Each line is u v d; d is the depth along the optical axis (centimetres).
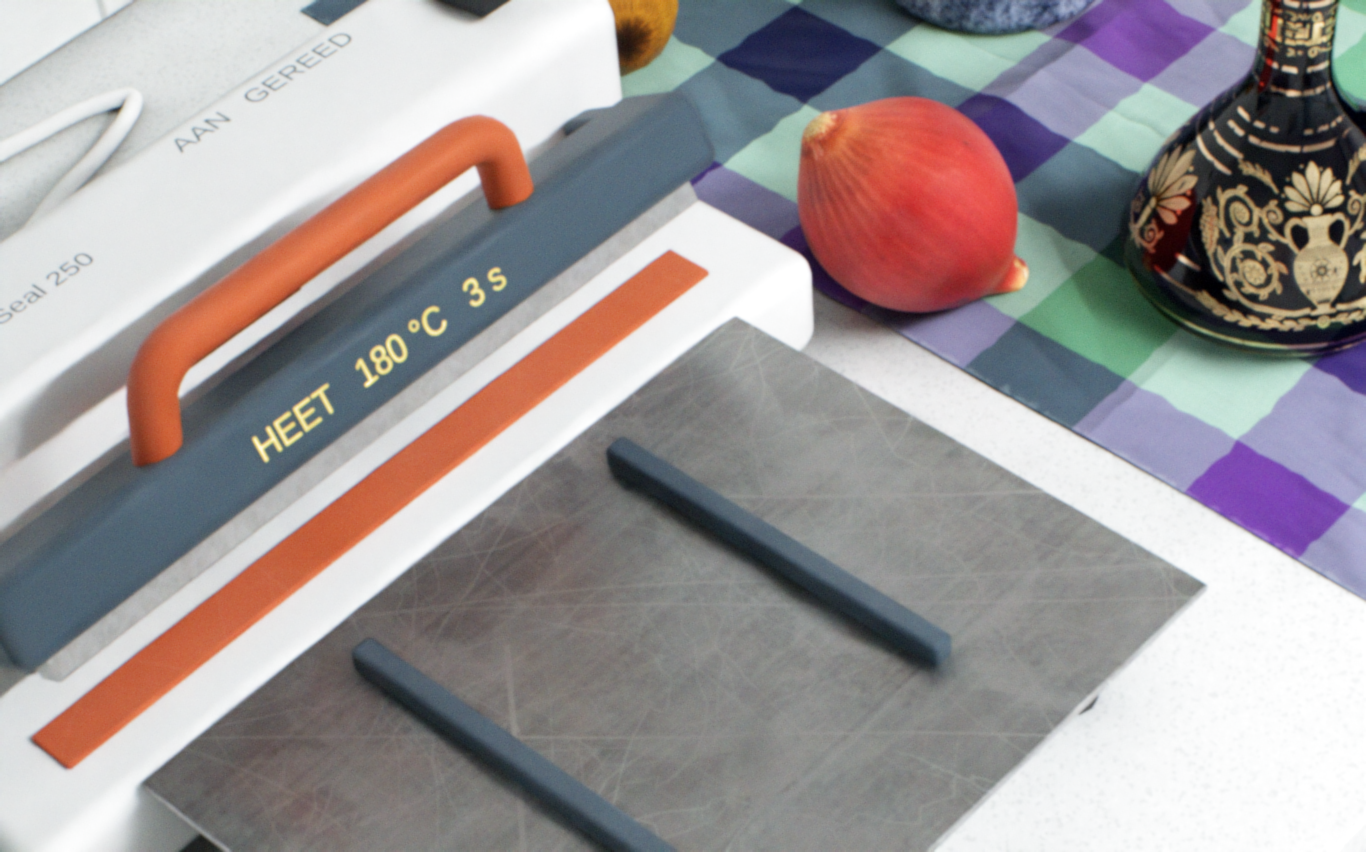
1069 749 83.9
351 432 80.7
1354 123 90.5
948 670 79.5
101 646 76.6
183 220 82.3
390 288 80.3
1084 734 84.2
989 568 81.9
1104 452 91.5
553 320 89.4
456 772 78.0
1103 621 80.4
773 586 81.8
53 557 74.3
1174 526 89.4
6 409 78.0
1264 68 88.9
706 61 105.2
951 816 76.3
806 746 78.0
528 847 76.2
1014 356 94.4
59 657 75.9
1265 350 92.8
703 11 107.0
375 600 82.1
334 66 86.7
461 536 83.5
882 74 104.3
